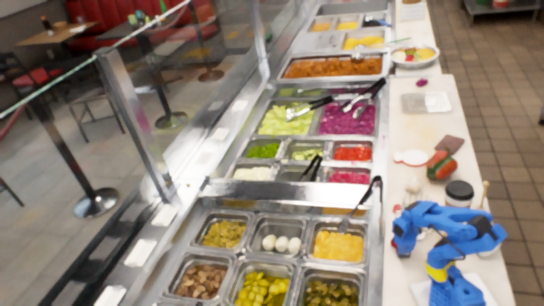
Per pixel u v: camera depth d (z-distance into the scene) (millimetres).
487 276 786
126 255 1002
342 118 1597
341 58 1993
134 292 887
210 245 1115
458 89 3264
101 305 881
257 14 1926
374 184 1175
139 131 1046
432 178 1020
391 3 2591
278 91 1757
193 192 1166
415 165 1105
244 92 1737
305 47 2121
